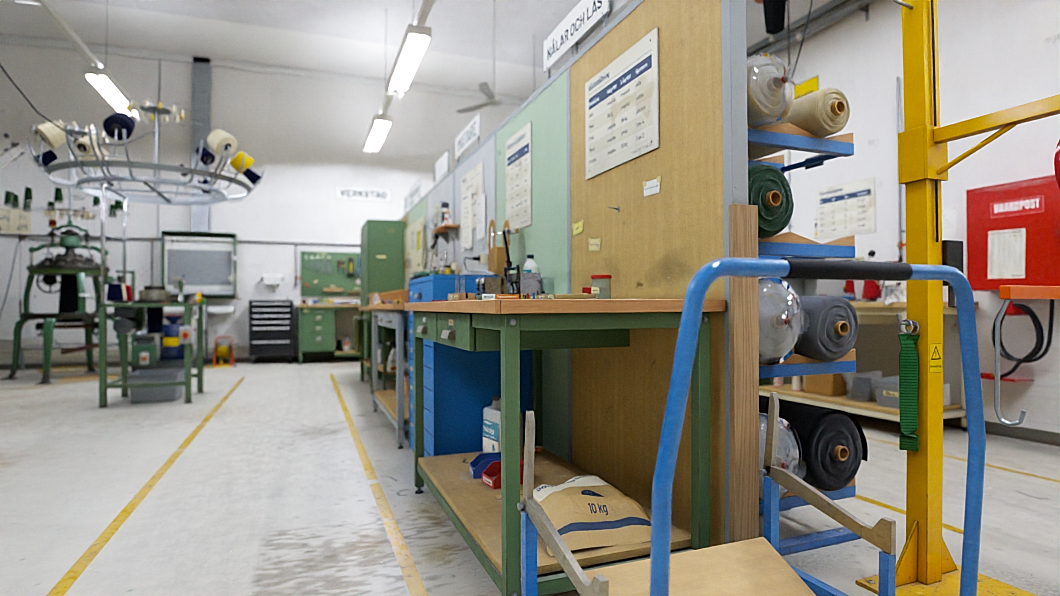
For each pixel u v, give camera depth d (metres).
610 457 2.359
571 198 2.698
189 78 8.858
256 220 9.200
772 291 1.900
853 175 4.817
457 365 2.865
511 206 3.455
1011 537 2.113
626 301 1.574
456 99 10.386
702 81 1.805
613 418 2.336
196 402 5.277
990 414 3.830
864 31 4.701
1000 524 2.242
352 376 7.265
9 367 8.012
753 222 1.680
